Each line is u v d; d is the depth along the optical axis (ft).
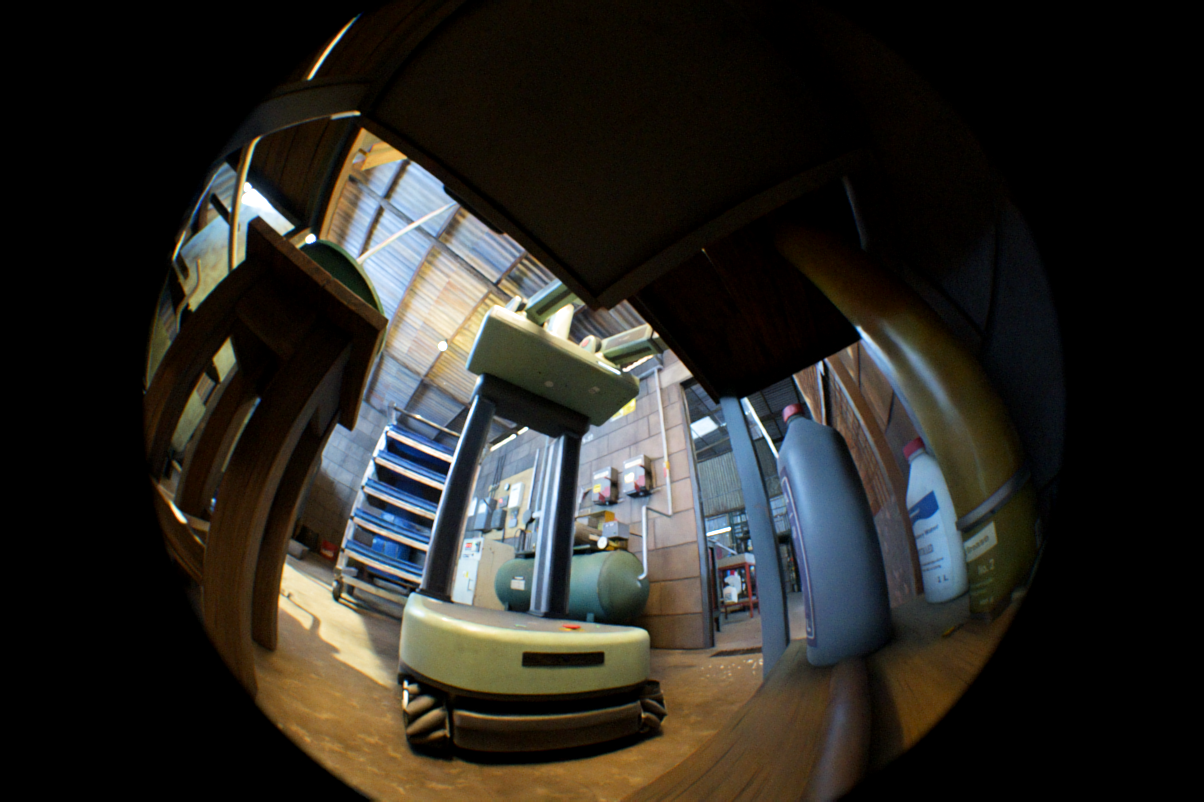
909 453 0.776
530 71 0.407
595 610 3.950
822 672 0.418
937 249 0.515
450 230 6.413
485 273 7.622
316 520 7.687
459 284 7.861
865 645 0.388
